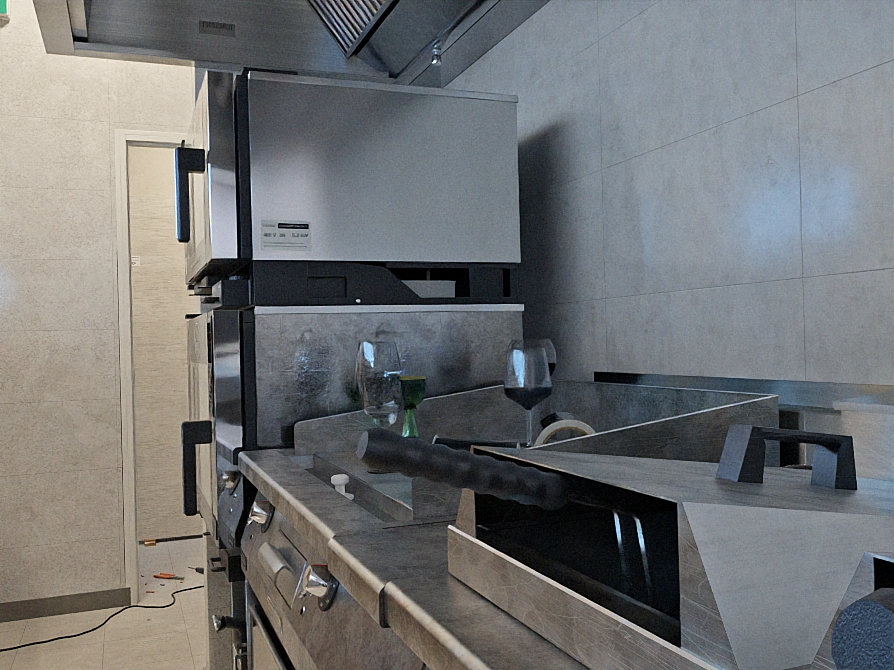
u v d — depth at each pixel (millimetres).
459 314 1886
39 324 3485
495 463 533
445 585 716
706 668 417
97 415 3561
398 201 1837
